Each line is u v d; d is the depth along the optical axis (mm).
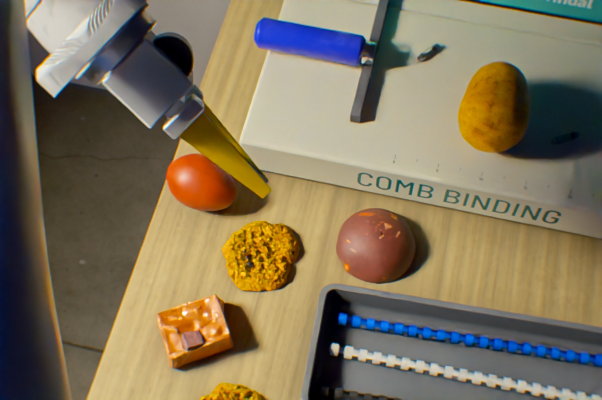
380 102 924
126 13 541
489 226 921
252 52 1035
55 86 550
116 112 2081
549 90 932
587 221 878
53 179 1990
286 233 904
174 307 852
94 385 837
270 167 932
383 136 903
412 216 927
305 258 903
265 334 862
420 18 981
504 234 917
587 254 905
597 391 832
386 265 875
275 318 870
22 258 320
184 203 900
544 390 830
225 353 852
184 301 879
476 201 894
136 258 1893
